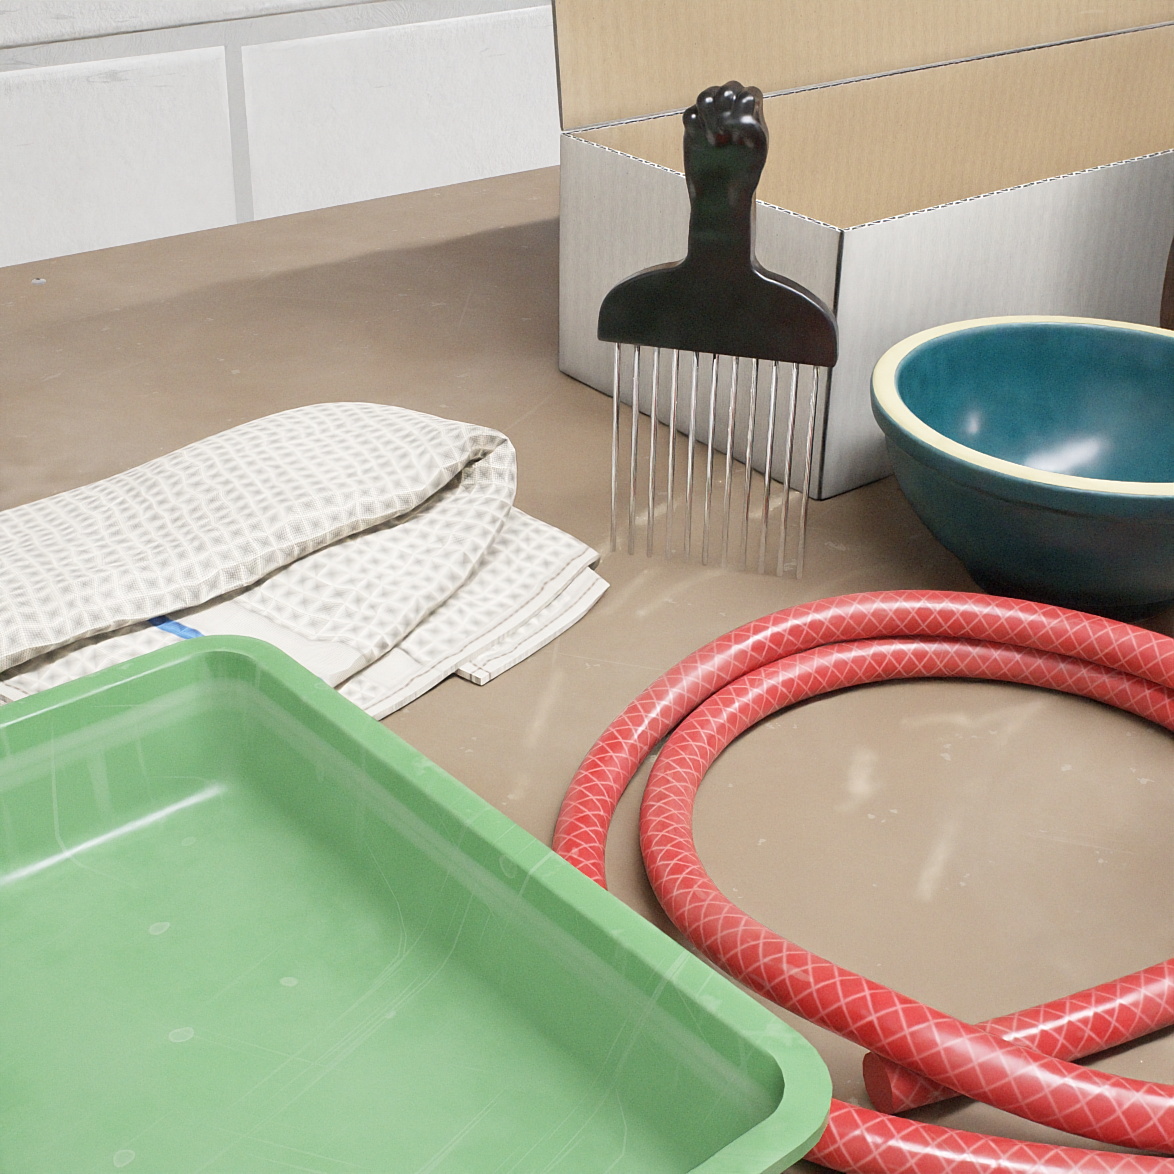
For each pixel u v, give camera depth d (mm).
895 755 508
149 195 919
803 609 531
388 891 433
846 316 622
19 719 438
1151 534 521
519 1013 398
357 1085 385
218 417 718
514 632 559
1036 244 674
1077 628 522
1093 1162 354
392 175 1004
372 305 840
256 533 543
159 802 469
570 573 578
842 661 530
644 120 738
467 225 954
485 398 740
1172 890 455
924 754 509
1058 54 889
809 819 480
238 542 541
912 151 849
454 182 1031
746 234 544
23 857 447
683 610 582
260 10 915
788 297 552
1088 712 530
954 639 539
